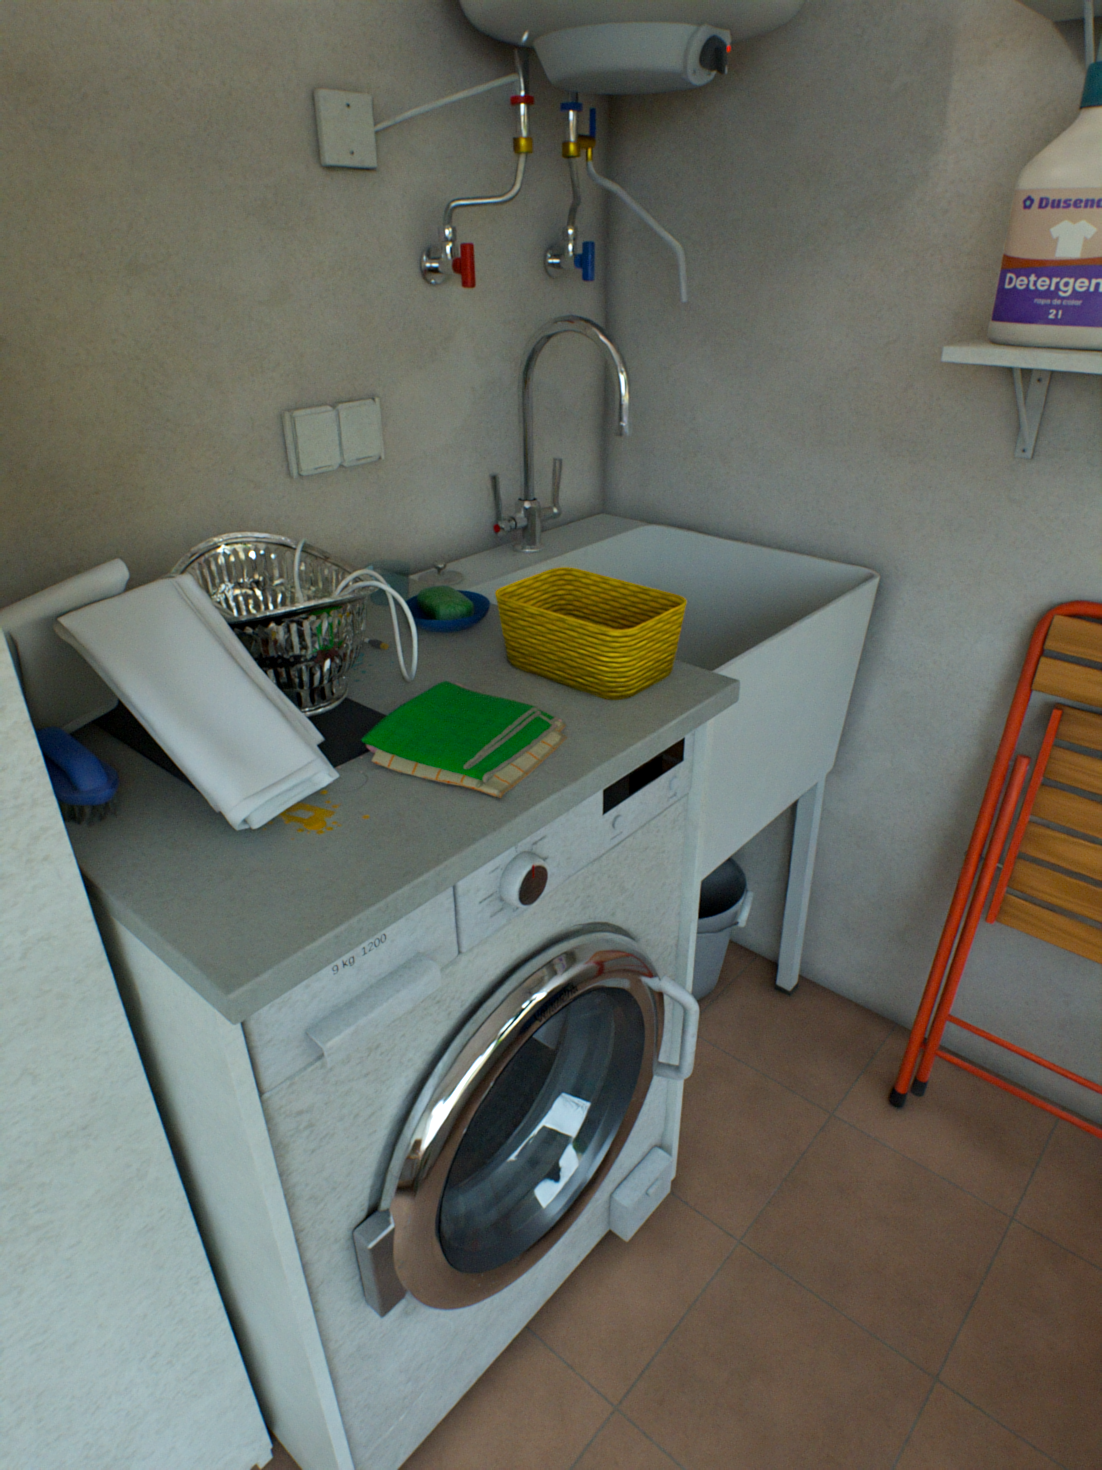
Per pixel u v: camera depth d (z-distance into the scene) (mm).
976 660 1376
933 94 1140
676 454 1591
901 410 1314
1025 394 1200
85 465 1014
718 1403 1159
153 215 985
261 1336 945
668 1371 1195
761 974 1851
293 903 678
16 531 981
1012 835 1440
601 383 1629
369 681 1020
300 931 650
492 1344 1173
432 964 782
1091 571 1226
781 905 1814
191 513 1126
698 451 1560
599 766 850
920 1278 1298
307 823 771
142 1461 902
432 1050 863
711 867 1285
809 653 1274
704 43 1038
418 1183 843
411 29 1142
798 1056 1663
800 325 1365
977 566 1324
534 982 908
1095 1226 1361
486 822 770
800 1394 1167
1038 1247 1334
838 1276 1304
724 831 1273
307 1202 792
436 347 1330
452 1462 1104
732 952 1910
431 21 1159
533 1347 1224
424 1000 830
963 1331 1232
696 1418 1144
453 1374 1115
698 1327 1244
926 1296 1275
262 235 1083
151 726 730
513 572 1414
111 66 909
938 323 1238
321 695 937
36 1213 719
